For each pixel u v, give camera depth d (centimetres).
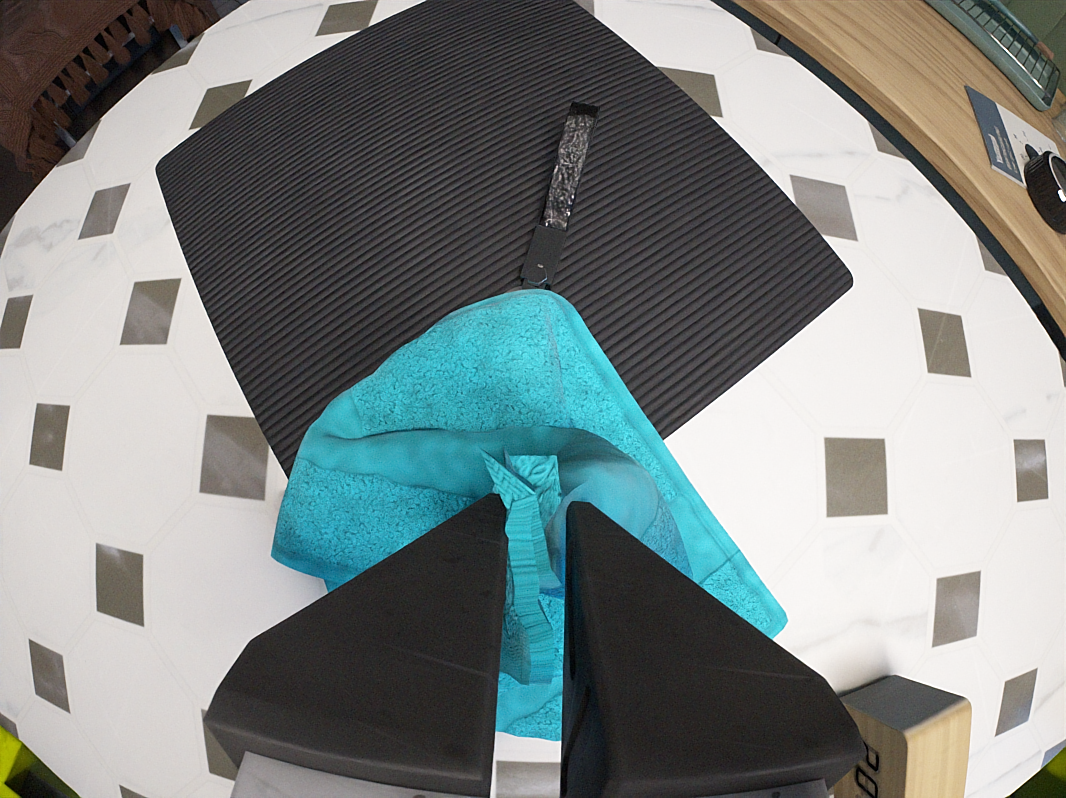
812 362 26.4
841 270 27.2
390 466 21.4
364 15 31.2
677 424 25.1
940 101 39.5
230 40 31.0
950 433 25.8
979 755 21.4
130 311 26.0
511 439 21.7
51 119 97.5
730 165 28.4
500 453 21.6
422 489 21.6
